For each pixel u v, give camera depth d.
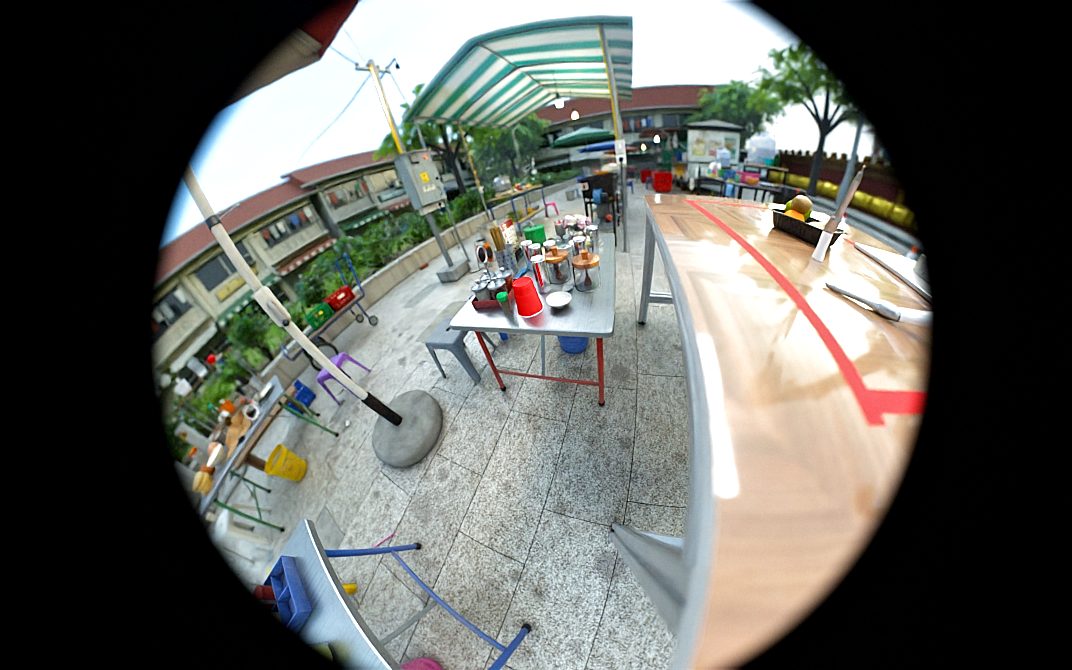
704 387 0.131
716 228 0.350
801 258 0.209
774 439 0.081
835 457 0.051
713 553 0.054
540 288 0.731
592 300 0.648
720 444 0.094
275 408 0.924
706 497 0.084
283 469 0.647
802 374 0.099
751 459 0.080
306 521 0.233
